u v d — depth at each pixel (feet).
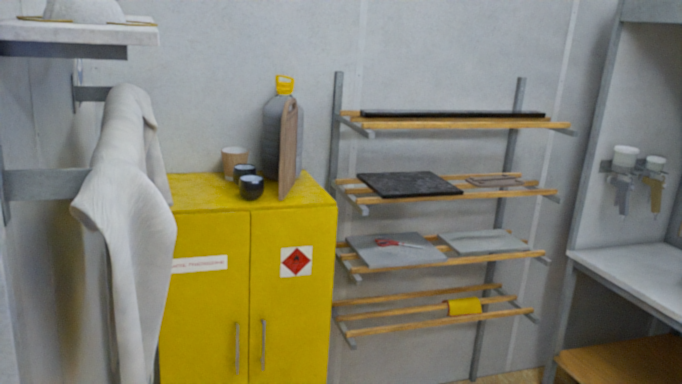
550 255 9.297
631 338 10.663
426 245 7.485
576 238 8.577
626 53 7.770
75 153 4.579
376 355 8.794
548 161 8.641
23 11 2.840
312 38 6.860
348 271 6.918
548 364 9.270
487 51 7.691
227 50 6.584
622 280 7.708
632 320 10.502
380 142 7.615
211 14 6.399
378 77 7.301
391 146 7.688
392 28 7.147
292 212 5.929
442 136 7.897
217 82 6.665
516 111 7.294
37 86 3.136
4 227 2.272
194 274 5.798
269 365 6.462
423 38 7.327
